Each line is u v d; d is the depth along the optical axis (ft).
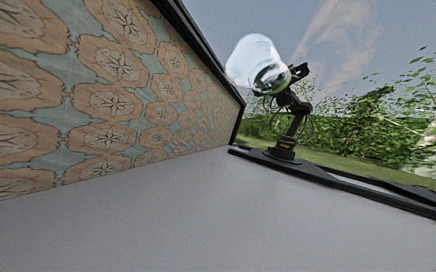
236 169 1.214
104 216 0.434
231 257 0.371
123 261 0.315
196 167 1.074
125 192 0.581
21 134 0.417
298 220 0.601
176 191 0.662
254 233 0.476
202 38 0.877
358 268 0.408
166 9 0.655
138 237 0.382
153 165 0.953
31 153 0.448
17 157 0.425
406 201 0.939
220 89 1.611
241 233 0.465
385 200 1.003
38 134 0.448
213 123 1.782
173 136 1.106
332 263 0.410
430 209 0.873
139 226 0.420
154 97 0.808
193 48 0.935
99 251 0.327
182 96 1.035
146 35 0.646
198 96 1.235
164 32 0.723
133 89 0.679
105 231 0.382
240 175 1.069
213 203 0.616
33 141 0.443
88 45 0.481
